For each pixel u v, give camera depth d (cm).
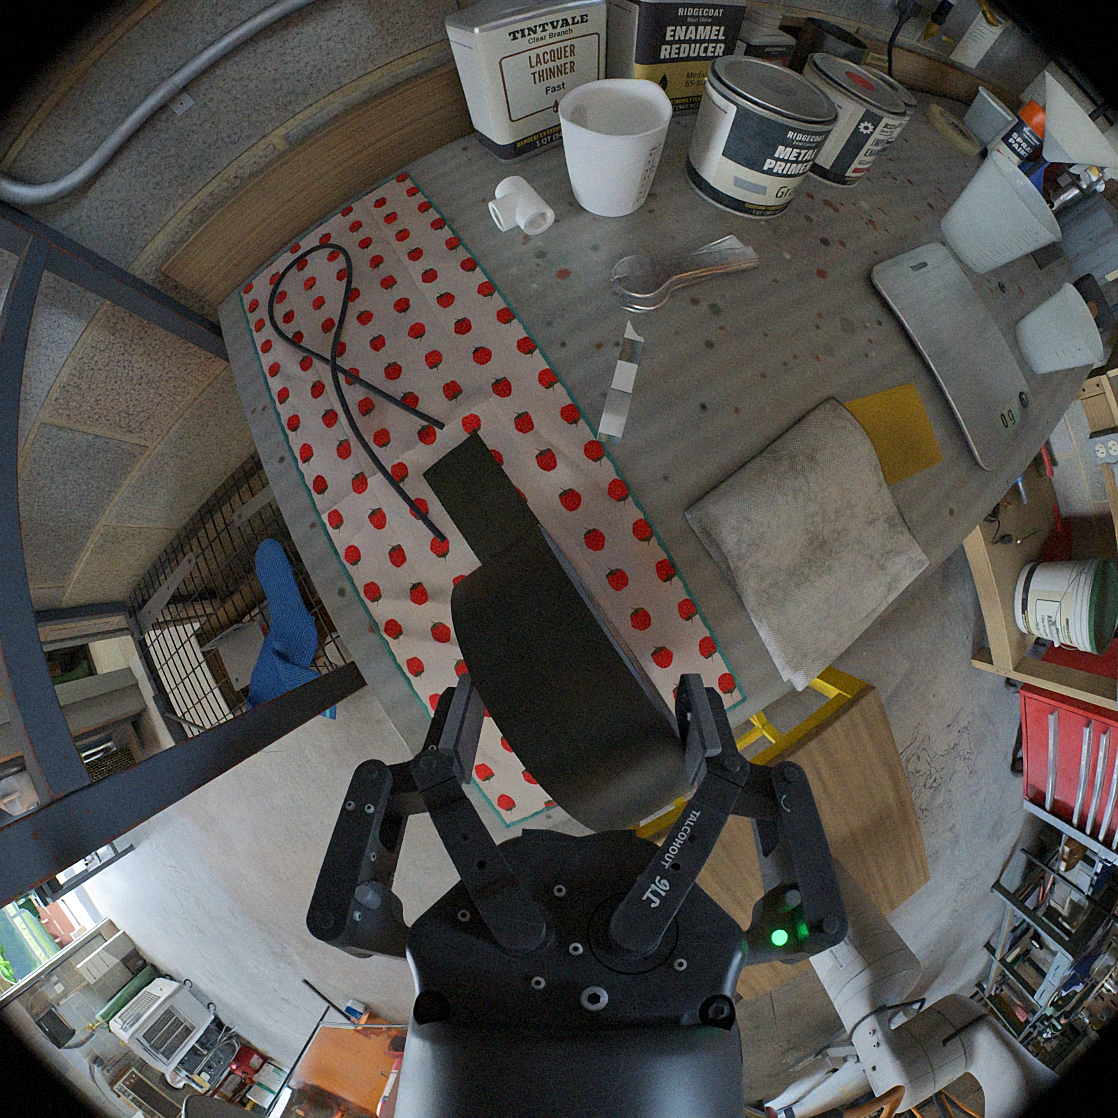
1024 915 75.0
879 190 26.2
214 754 16.2
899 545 26.7
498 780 29.6
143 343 27.5
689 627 28.6
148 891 139.3
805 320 27.5
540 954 7.0
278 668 58.2
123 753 116.8
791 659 27.6
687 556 28.6
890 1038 11.2
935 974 112.7
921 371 26.9
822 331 27.5
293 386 29.8
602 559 28.8
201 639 78.6
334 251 29.3
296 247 29.6
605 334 28.5
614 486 28.7
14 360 8.0
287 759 126.1
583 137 19.0
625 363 28.4
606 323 28.4
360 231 29.2
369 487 29.5
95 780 93.9
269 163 20.6
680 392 28.3
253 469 60.5
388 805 11.3
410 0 11.3
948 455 27.0
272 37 8.9
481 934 7.4
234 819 129.2
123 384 29.2
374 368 29.3
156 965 148.1
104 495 39.0
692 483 28.4
